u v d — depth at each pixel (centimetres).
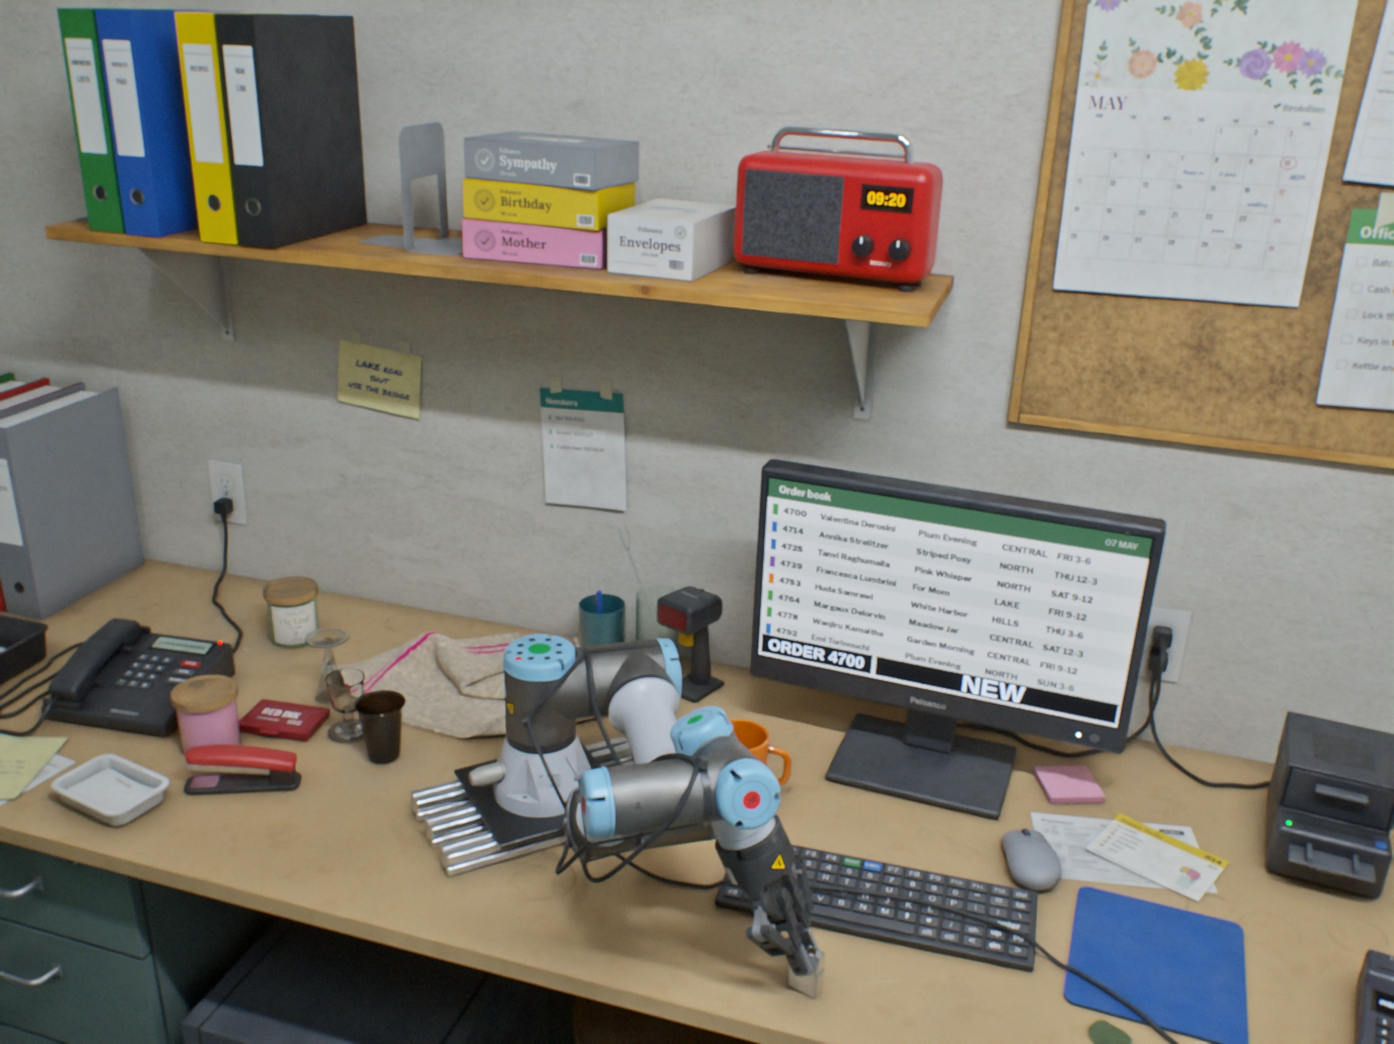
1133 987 136.7
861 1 160.6
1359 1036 127.6
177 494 225.2
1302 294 156.2
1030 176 162.0
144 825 158.1
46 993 173.9
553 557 205.5
